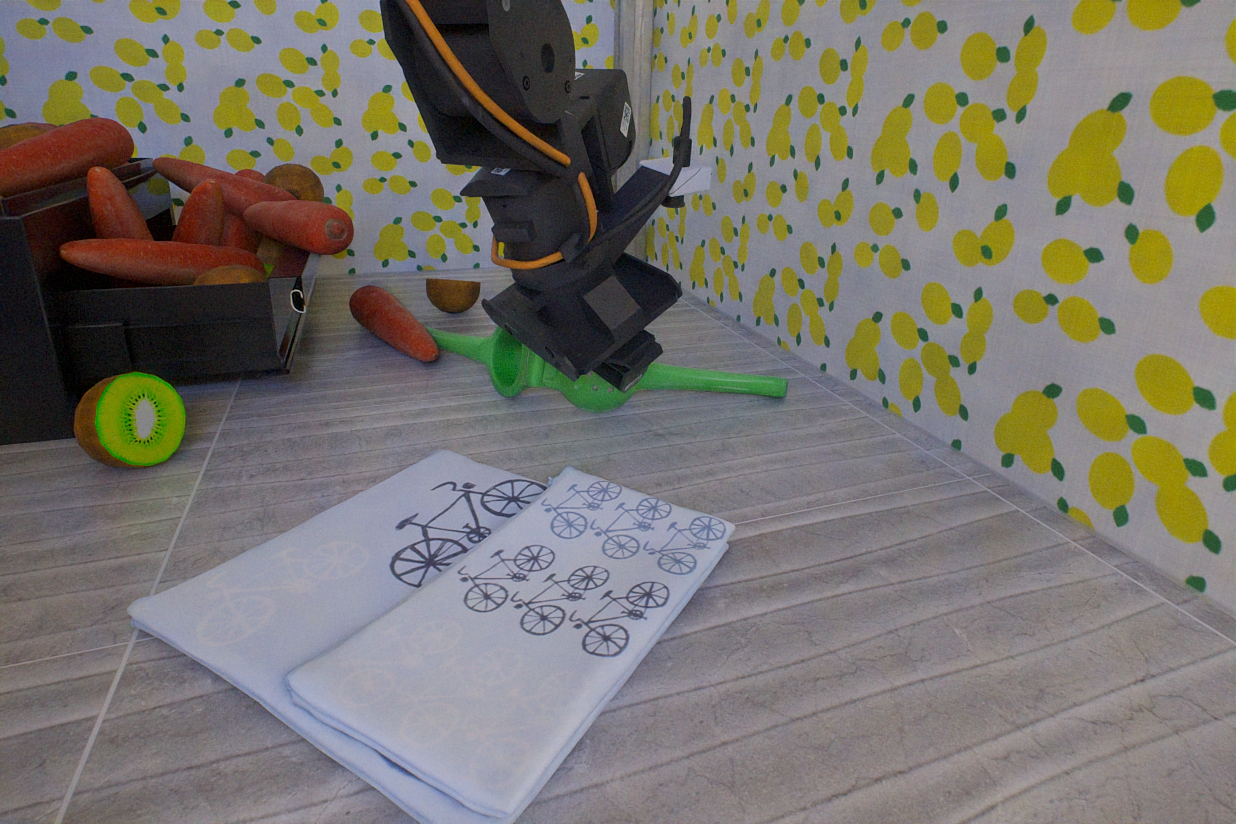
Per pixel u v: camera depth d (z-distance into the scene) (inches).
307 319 27.98
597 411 19.81
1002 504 16.30
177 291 18.75
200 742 9.63
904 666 11.39
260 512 14.97
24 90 28.39
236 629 11.09
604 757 9.62
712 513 15.53
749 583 13.27
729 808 8.97
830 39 22.16
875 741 10.01
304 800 8.89
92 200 18.86
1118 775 9.62
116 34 28.89
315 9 31.07
